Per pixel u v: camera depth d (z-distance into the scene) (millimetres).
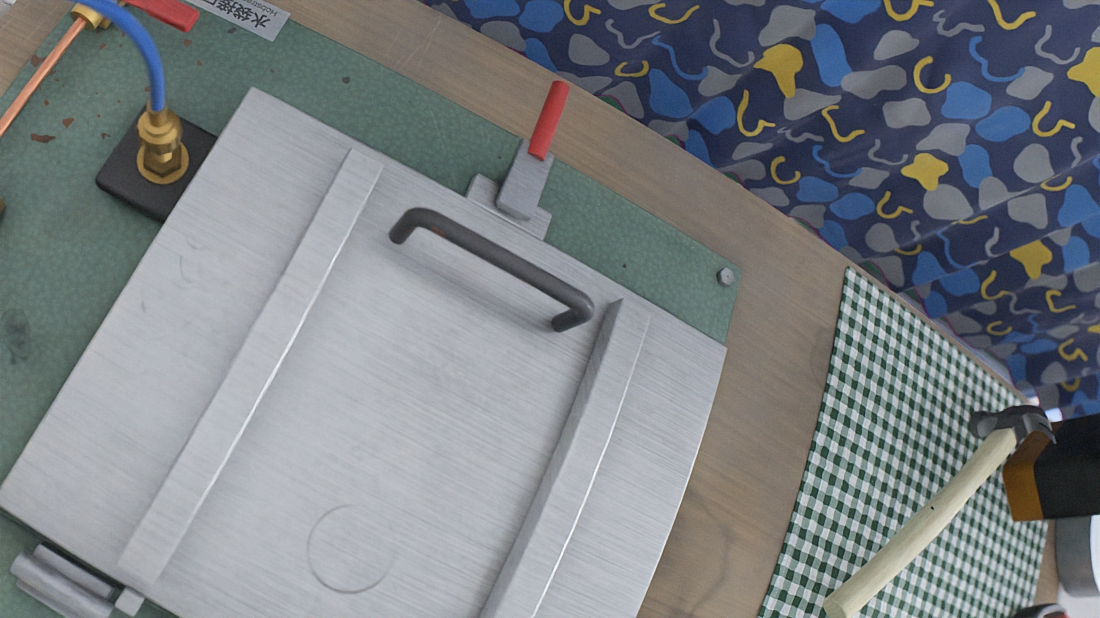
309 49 515
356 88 504
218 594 356
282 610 353
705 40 492
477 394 398
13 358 431
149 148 417
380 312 415
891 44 364
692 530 401
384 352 407
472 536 368
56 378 427
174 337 408
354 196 420
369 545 366
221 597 355
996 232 416
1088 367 406
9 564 385
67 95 498
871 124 433
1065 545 347
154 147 416
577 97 521
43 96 497
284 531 369
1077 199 326
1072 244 358
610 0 508
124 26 309
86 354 404
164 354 405
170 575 359
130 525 369
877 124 429
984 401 422
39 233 461
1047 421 315
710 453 420
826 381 436
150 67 348
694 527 402
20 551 388
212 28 520
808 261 474
